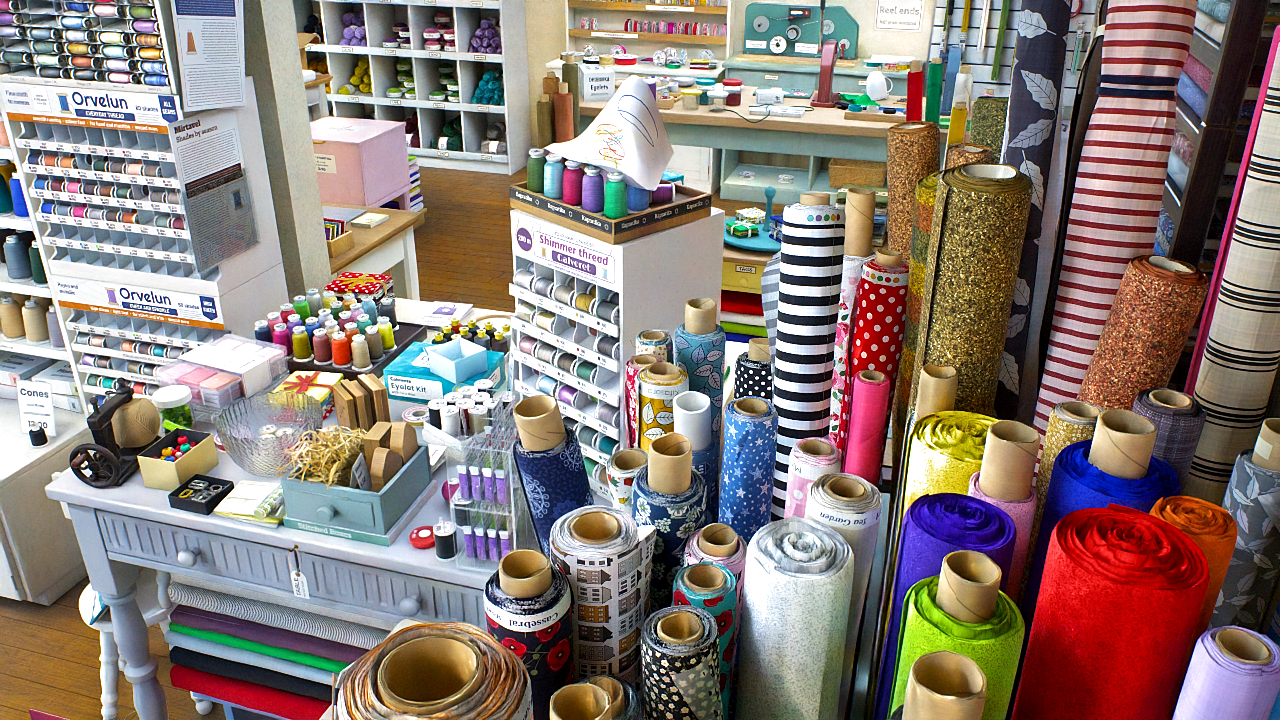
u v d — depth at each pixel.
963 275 1.025
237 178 2.247
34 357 2.864
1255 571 1.026
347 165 4.753
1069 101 5.616
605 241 1.566
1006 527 0.820
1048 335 1.495
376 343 2.195
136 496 1.776
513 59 6.240
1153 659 0.706
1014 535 0.809
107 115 2.124
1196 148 1.275
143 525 1.800
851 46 5.656
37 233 2.462
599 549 0.832
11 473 2.477
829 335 1.202
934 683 0.574
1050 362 1.248
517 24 6.229
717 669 0.806
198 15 2.043
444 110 6.758
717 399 1.350
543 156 1.691
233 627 1.976
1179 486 0.854
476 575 1.585
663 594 0.991
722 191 5.985
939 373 1.071
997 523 0.813
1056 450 0.957
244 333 2.354
